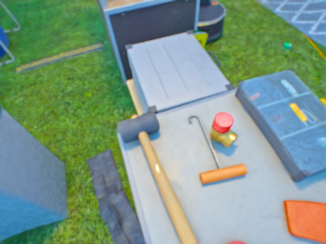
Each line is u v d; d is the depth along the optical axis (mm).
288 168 402
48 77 1694
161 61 748
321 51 1738
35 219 901
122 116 1423
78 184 1149
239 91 511
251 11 2203
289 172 401
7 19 2455
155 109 610
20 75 1761
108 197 1043
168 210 361
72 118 1437
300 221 339
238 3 2306
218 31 1780
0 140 678
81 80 1669
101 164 1194
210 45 1841
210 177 392
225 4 2304
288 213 349
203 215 371
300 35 1890
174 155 446
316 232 330
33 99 1566
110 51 1885
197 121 497
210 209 377
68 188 1138
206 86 659
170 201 361
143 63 747
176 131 483
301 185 390
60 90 1614
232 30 1982
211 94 638
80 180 1162
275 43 1831
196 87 659
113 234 961
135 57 770
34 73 1755
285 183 395
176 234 355
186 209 379
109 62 1765
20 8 2599
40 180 876
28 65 1828
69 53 1886
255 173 412
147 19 937
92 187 1134
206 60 736
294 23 2023
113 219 991
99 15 2285
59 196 1013
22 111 1506
